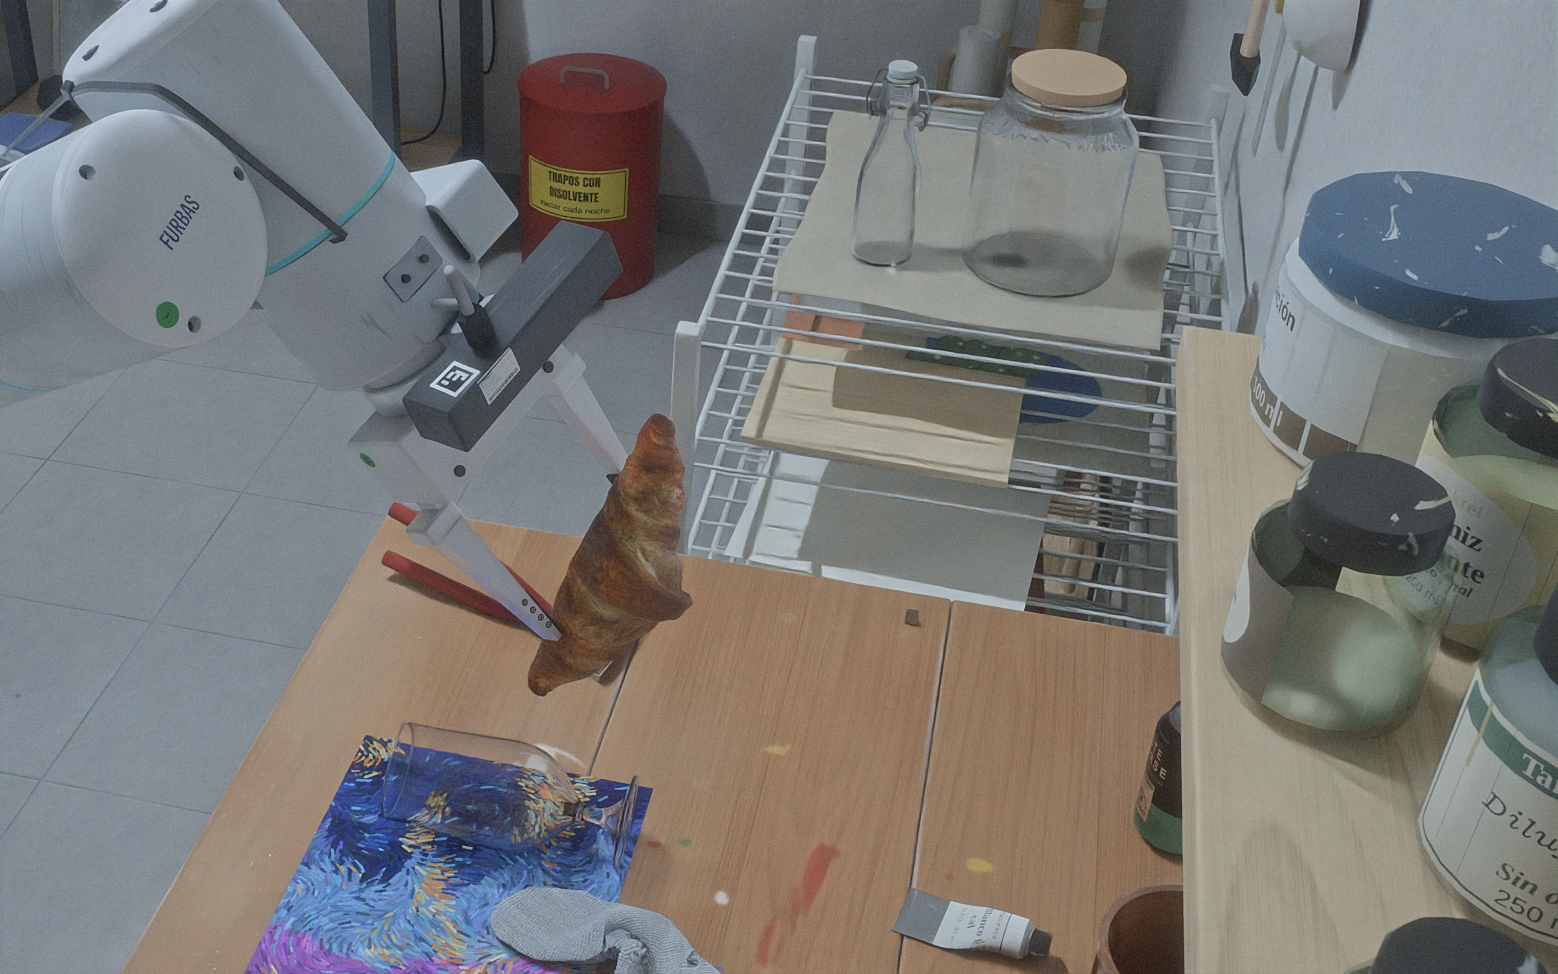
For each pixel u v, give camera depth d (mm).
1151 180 1871
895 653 1431
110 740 2460
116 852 2299
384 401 900
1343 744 599
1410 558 563
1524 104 930
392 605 1454
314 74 831
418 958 1170
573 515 2908
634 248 3429
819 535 1783
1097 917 1221
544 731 1345
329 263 841
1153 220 1799
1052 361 2063
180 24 787
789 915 1212
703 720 1361
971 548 1776
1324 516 568
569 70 3326
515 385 835
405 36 3578
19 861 2281
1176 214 2584
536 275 852
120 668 2576
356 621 1437
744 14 3405
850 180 1845
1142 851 1271
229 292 784
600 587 944
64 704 2513
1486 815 522
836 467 1878
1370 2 1390
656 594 941
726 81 3486
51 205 740
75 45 3672
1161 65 3278
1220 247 1764
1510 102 957
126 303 748
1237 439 743
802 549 1764
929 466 1652
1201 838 563
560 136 3272
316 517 2878
